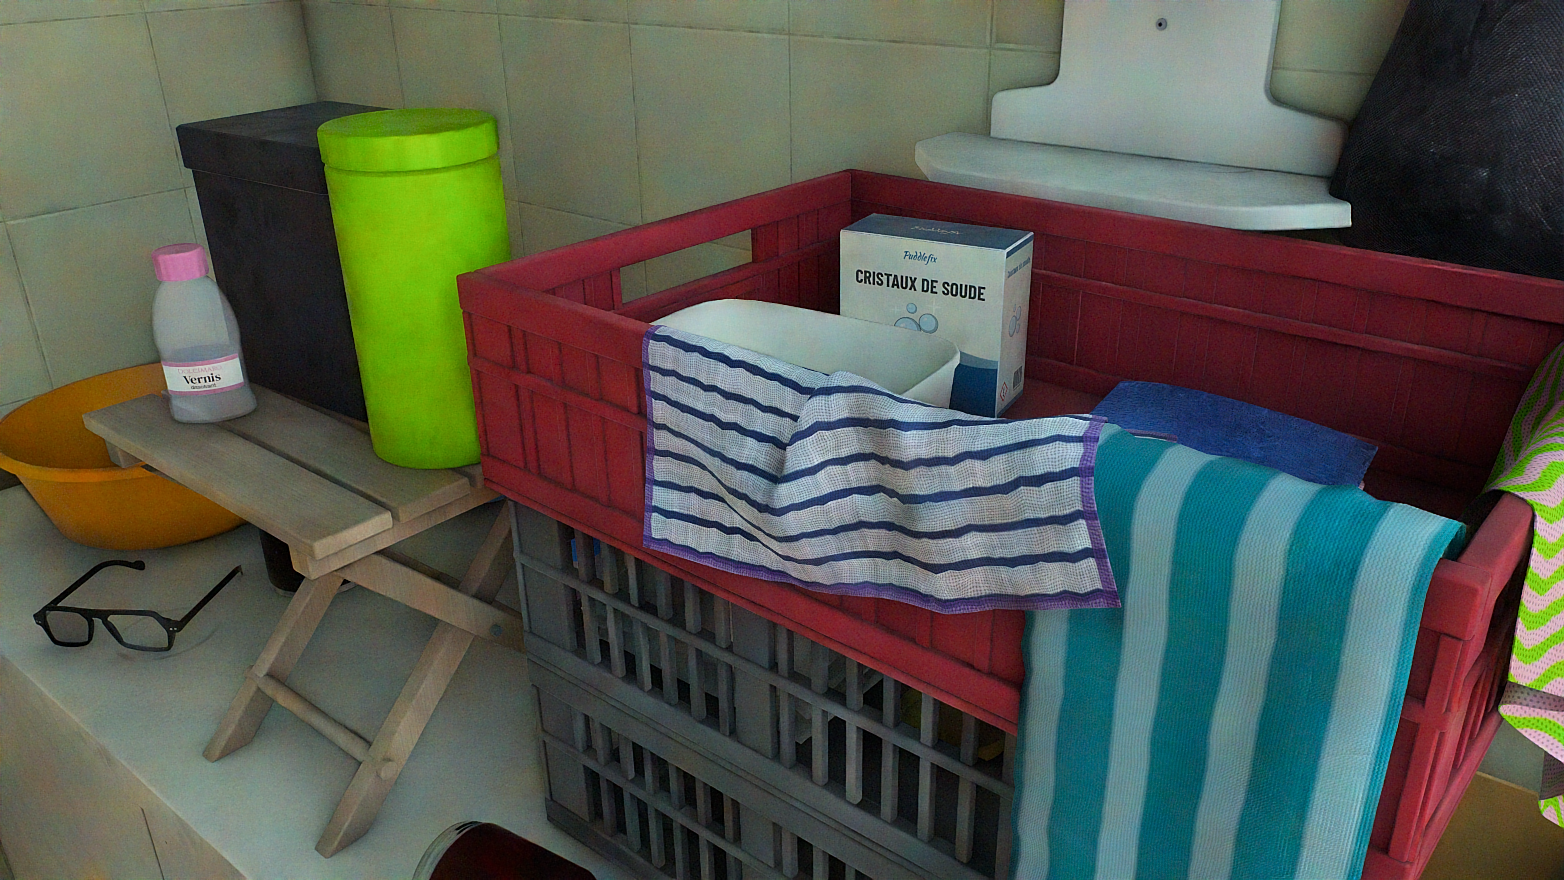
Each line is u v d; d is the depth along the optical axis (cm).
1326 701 38.3
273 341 87.5
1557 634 39.6
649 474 57.9
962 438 44.4
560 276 68.8
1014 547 43.9
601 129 123.5
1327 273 66.6
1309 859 40.5
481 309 64.0
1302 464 60.7
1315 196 74.5
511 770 91.5
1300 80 79.0
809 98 105.2
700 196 117.6
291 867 82.8
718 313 75.3
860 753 61.9
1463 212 67.4
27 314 136.2
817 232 85.8
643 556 61.5
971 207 80.6
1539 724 46.5
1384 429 67.7
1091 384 78.9
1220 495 38.9
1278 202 73.3
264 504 73.2
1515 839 70.6
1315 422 70.2
